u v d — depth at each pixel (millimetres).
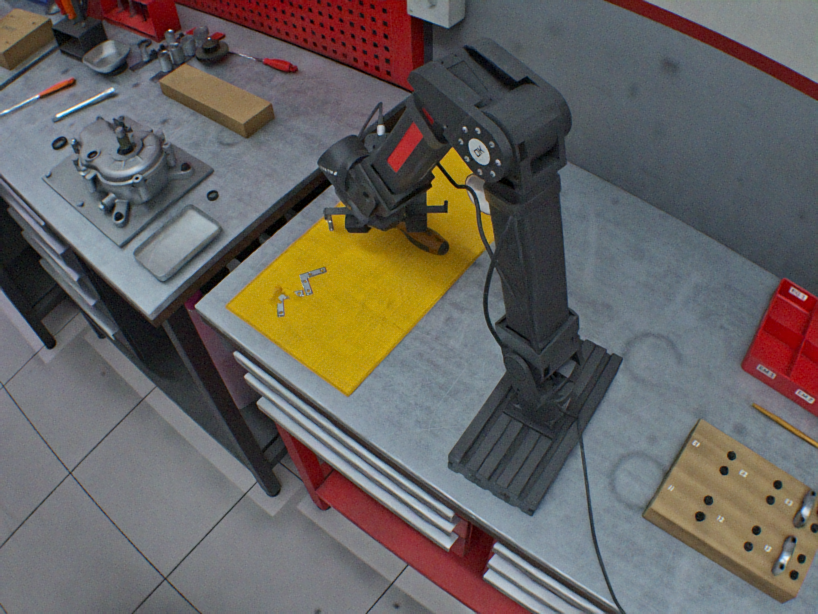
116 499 1674
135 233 1009
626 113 960
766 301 927
